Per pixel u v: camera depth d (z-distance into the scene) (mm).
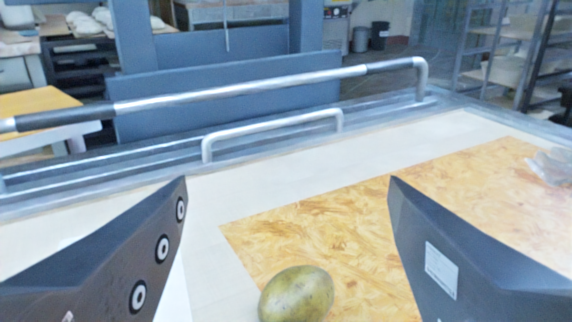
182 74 863
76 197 657
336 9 5057
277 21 5438
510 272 76
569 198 680
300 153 848
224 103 941
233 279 512
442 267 91
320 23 1015
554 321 59
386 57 5751
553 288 71
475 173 762
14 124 657
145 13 805
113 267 84
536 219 626
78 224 622
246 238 587
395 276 514
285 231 601
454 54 5911
